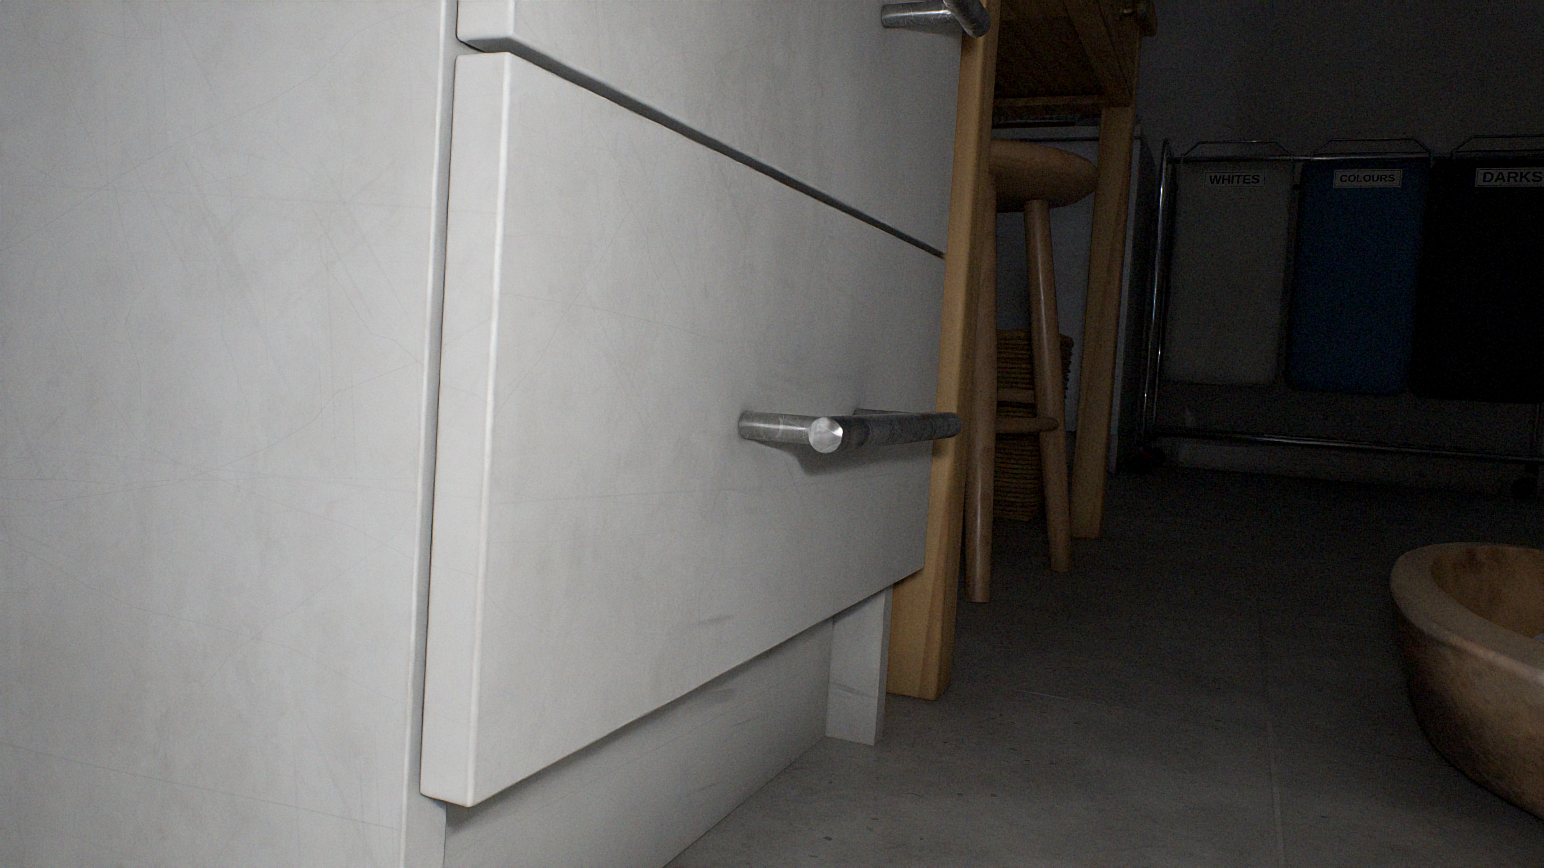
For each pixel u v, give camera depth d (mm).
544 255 262
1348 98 3058
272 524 274
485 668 254
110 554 298
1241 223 2804
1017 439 1694
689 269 331
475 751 253
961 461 724
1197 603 1109
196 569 285
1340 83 3065
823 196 437
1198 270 2849
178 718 288
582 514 287
